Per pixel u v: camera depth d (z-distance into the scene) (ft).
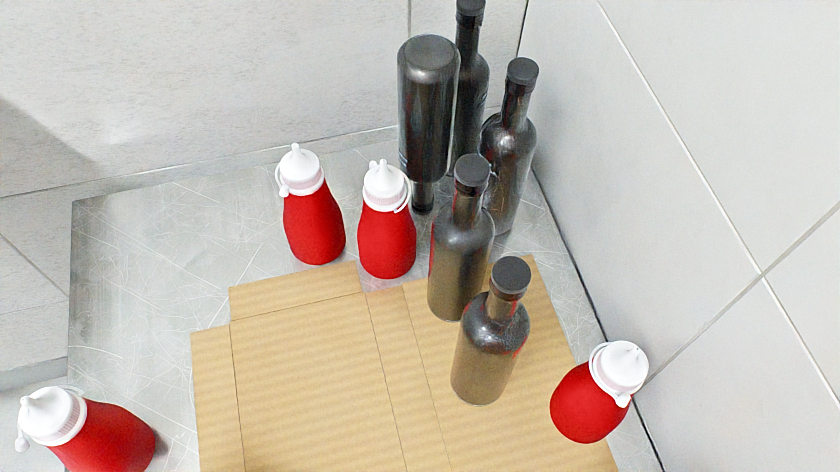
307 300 2.413
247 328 2.348
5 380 4.117
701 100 1.569
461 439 2.158
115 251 2.510
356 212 2.634
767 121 1.361
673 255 1.849
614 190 2.130
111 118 2.486
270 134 2.800
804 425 1.448
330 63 2.538
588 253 2.457
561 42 2.296
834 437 1.363
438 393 2.239
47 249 3.086
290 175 2.075
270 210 2.628
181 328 2.349
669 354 1.995
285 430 2.159
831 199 1.235
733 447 1.751
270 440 2.141
